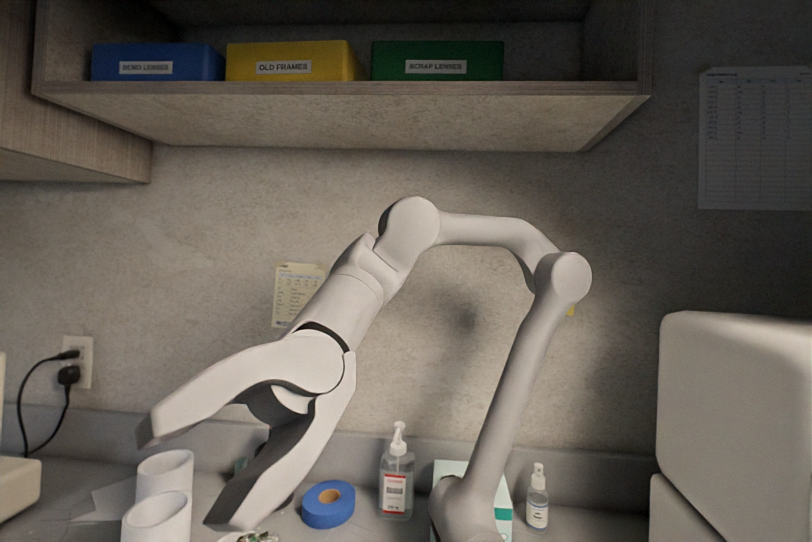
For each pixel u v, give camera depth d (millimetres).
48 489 641
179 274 749
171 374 745
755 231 659
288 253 731
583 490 651
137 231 760
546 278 453
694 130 672
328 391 272
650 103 680
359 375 712
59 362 767
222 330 738
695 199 669
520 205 695
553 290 447
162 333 749
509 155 699
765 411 332
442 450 674
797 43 661
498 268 695
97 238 767
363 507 629
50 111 570
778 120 659
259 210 738
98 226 767
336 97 491
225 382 221
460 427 694
